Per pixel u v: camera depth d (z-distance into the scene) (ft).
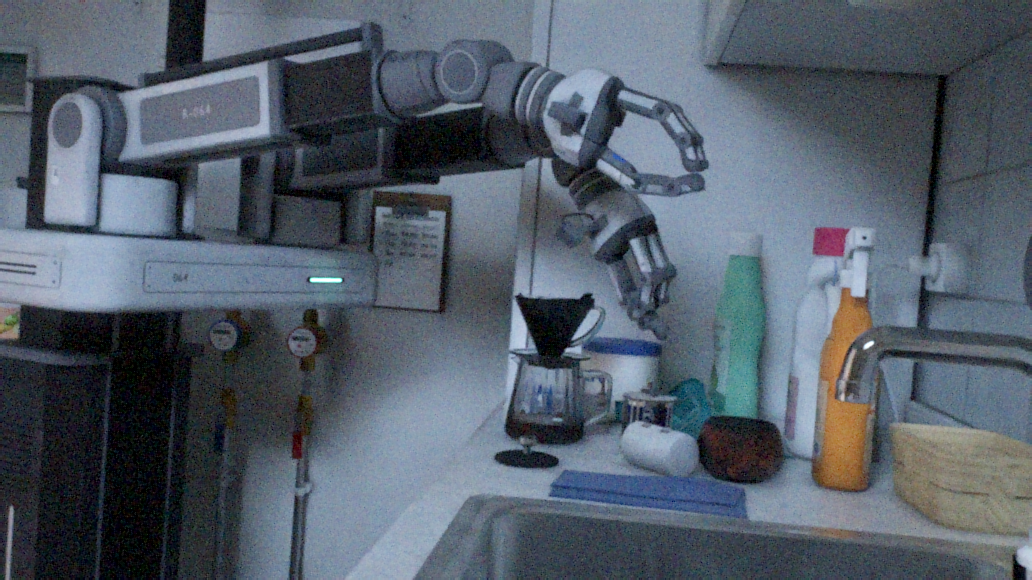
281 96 3.624
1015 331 3.717
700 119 4.923
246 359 7.242
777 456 3.352
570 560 2.806
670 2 4.925
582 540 2.804
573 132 3.132
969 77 4.459
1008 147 3.929
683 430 4.094
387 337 7.128
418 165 4.280
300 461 7.002
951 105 4.685
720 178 4.920
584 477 3.215
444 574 2.185
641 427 3.502
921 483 3.120
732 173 4.913
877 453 3.957
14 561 4.721
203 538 7.310
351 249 7.140
